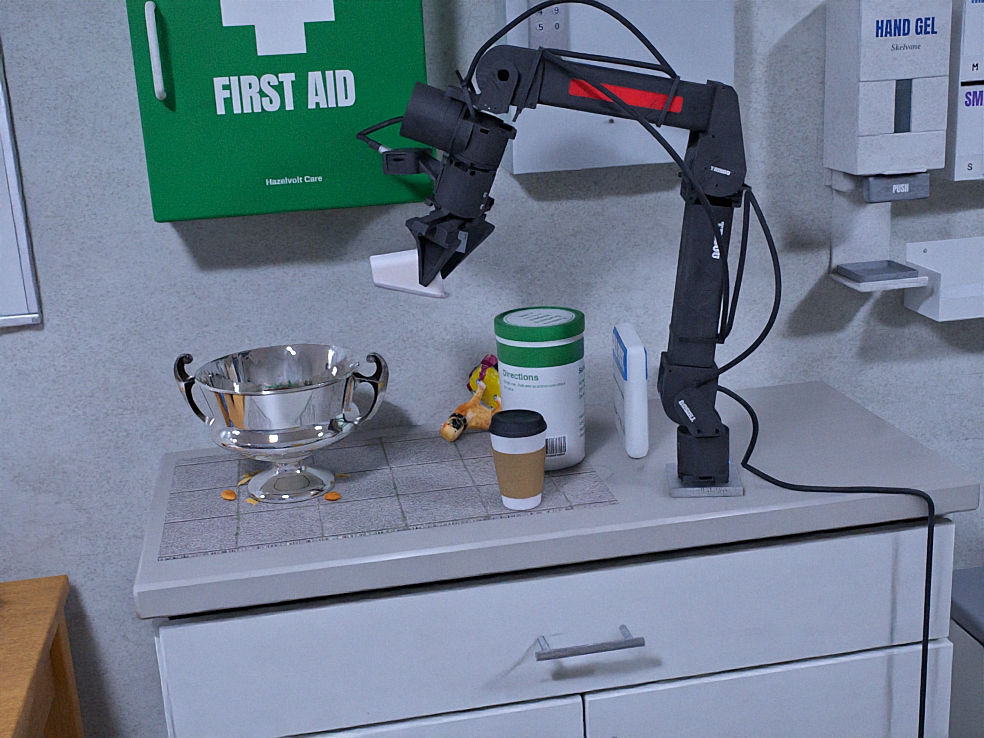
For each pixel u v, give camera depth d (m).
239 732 1.342
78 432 1.626
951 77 1.665
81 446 1.631
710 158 1.298
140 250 1.581
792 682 1.462
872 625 1.463
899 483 1.416
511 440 1.354
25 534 1.648
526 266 1.684
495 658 1.378
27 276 1.545
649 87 1.296
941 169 1.713
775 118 1.697
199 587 1.268
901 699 1.499
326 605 1.326
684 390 1.370
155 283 1.595
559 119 1.563
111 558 1.679
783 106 1.695
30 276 1.546
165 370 1.627
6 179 1.516
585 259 1.697
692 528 1.360
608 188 1.677
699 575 1.401
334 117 1.459
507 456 1.362
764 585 1.421
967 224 1.794
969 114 1.677
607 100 1.301
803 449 1.538
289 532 1.363
